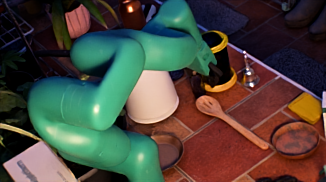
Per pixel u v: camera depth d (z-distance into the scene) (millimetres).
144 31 1511
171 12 1519
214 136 1891
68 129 1269
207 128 1923
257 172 1750
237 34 3295
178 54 1429
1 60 1915
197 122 1952
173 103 1992
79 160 1401
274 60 3062
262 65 2081
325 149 1752
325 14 3076
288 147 1785
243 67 2093
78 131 1274
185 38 1452
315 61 2987
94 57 1255
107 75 1198
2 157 1670
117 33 1338
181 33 1489
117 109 1214
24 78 2059
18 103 1780
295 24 3192
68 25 2402
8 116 1775
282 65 3021
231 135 1878
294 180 1673
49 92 1218
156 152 1473
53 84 1224
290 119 1869
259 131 1863
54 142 1263
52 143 1265
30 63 2225
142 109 1959
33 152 1497
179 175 1809
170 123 1977
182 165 1835
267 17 3343
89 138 1281
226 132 1892
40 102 1226
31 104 1239
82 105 1179
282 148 1787
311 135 1797
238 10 3451
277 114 1897
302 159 1746
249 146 1828
